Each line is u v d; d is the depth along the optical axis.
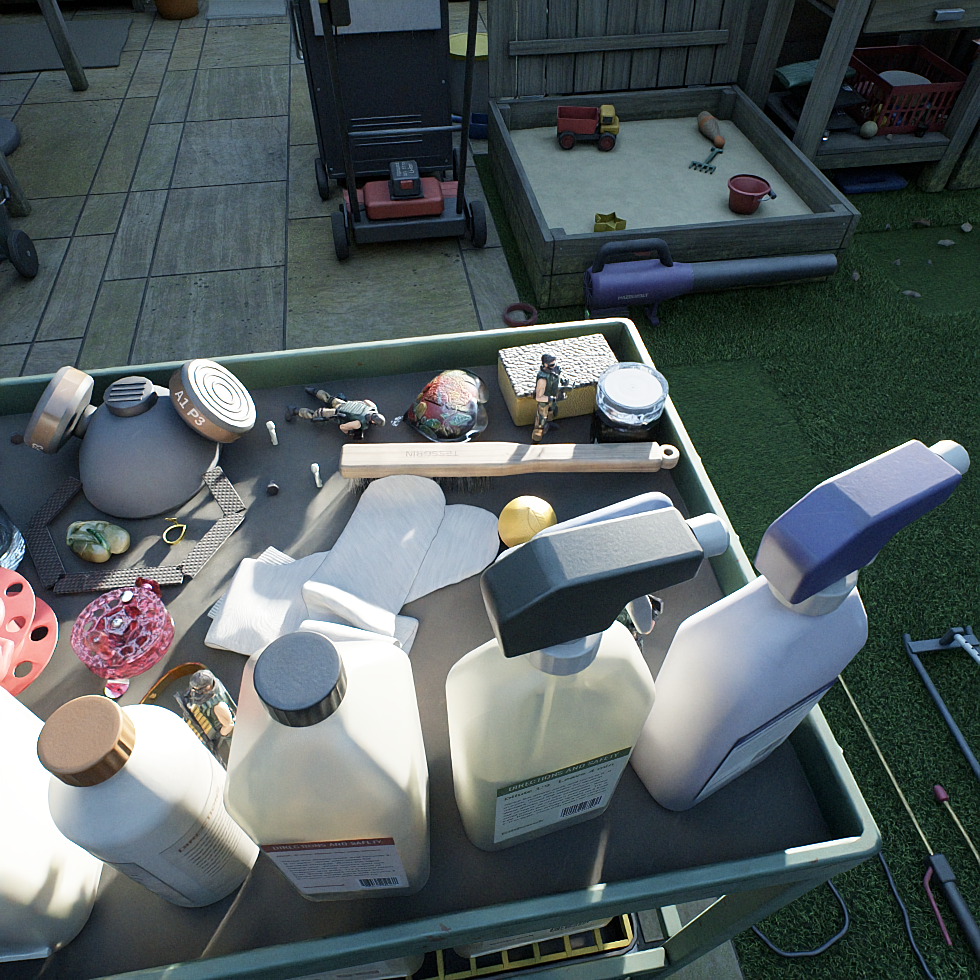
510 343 0.741
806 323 2.262
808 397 2.046
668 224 2.348
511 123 2.781
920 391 2.057
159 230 2.582
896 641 1.550
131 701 0.516
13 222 2.603
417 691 0.522
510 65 2.667
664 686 0.393
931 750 1.385
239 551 0.601
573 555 0.264
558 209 2.402
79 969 0.413
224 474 0.641
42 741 0.306
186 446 0.626
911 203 2.719
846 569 0.301
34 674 0.508
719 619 0.345
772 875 0.415
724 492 1.814
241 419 0.633
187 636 0.550
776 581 0.303
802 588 0.290
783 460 1.885
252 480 0.651
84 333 2.196
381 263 2.444
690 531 0.276
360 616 0.538
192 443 0.632
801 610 0.322
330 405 0.692
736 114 2.816
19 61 3.562
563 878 0.444
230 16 3.993
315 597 0.551
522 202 2.343
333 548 0.598
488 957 1.032
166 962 0.415
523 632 0.271
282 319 2.243
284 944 0.392
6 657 0.475
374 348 0.719
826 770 0.459
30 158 2.921
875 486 0.287
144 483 0.606
